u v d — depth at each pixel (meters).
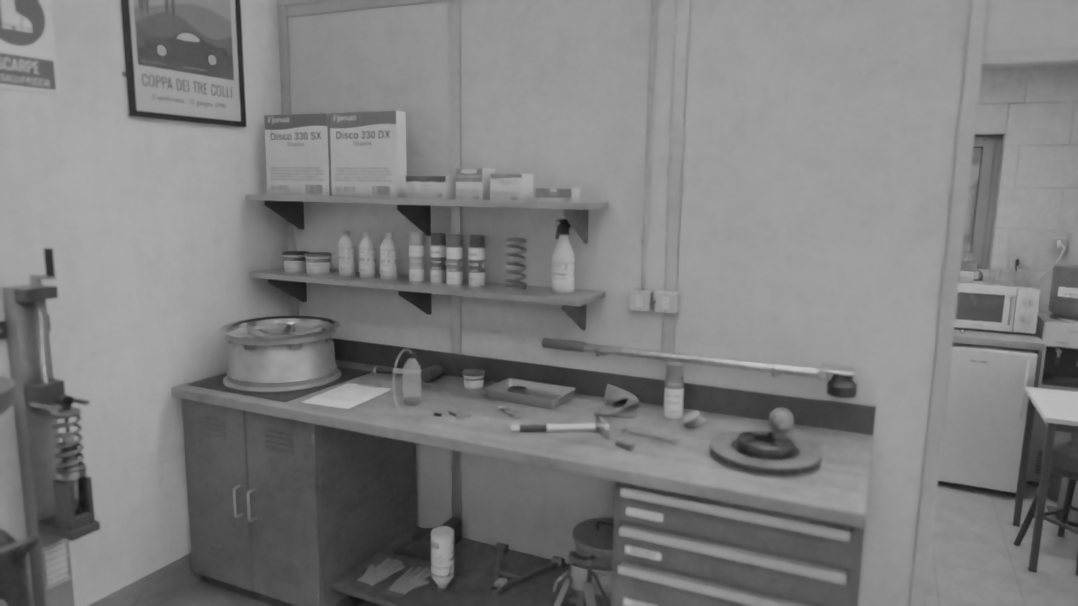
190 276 3.061
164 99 2.877
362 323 3.421
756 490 2.048
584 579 2.556
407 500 3.326
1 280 2.409
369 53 3.198
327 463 2.815
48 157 2.511
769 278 2.620
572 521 3.096
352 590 2.855
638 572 2.222
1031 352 4.127
